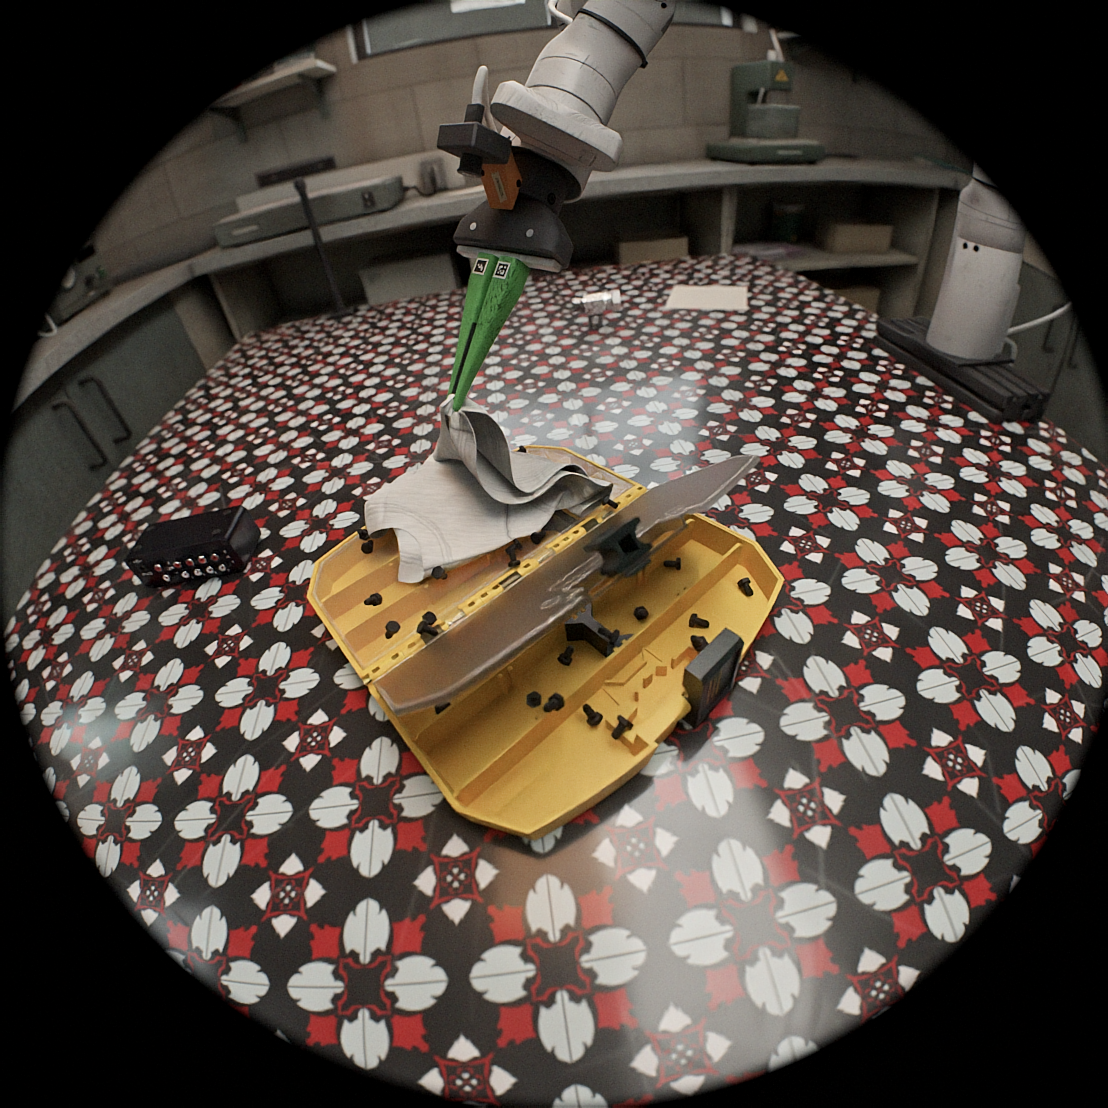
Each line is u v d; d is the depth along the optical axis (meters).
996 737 0.274
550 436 0.598
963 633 0.334
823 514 0.444
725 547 0.410
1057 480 0.444
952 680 0.308
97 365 0.810
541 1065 0.190
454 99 1.246
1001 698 0.292
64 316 0.855
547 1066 0.189
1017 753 0.264
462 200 1.087
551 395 0.681
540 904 0.245
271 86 1.033
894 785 0.266
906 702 0.303
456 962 0.227
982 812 0.244
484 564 0.434
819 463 0.502
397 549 0.468
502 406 0.672
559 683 0.342
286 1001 0.212
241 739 0.334
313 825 0.285
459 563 0.393
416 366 0.820
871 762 0.278
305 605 0.428
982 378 0.532
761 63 1.051
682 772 0.290
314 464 0.612
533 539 0.411
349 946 0.235
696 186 1.186
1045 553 0.377
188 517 0.476
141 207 1.242
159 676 0.382
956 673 0.312
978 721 0.284
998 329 0.530
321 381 0.826
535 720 0.298
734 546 0.390
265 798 0.300
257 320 1.361
